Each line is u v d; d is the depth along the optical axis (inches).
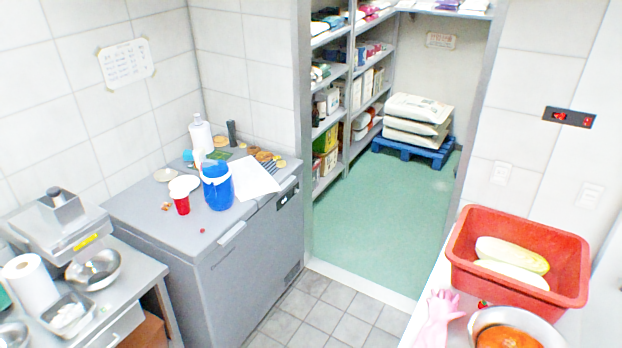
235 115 100.89
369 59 145.42
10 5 62.81
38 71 68.76
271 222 89.63
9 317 63.83
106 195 87.10
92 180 83.20
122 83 82.74
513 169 70.08
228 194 76.99
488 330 58.39
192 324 83.73
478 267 60.77
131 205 80.96
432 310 62.27
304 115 91.28
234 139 99.11
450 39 150.07
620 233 62.46
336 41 143.35
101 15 75.37
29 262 61.34
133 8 80.50
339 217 134.18
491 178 72.71
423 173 155.53
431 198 142.22
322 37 110.73
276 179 87.98
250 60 89.68
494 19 60.57
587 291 56.85
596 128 60.49
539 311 60.06
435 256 118.76
